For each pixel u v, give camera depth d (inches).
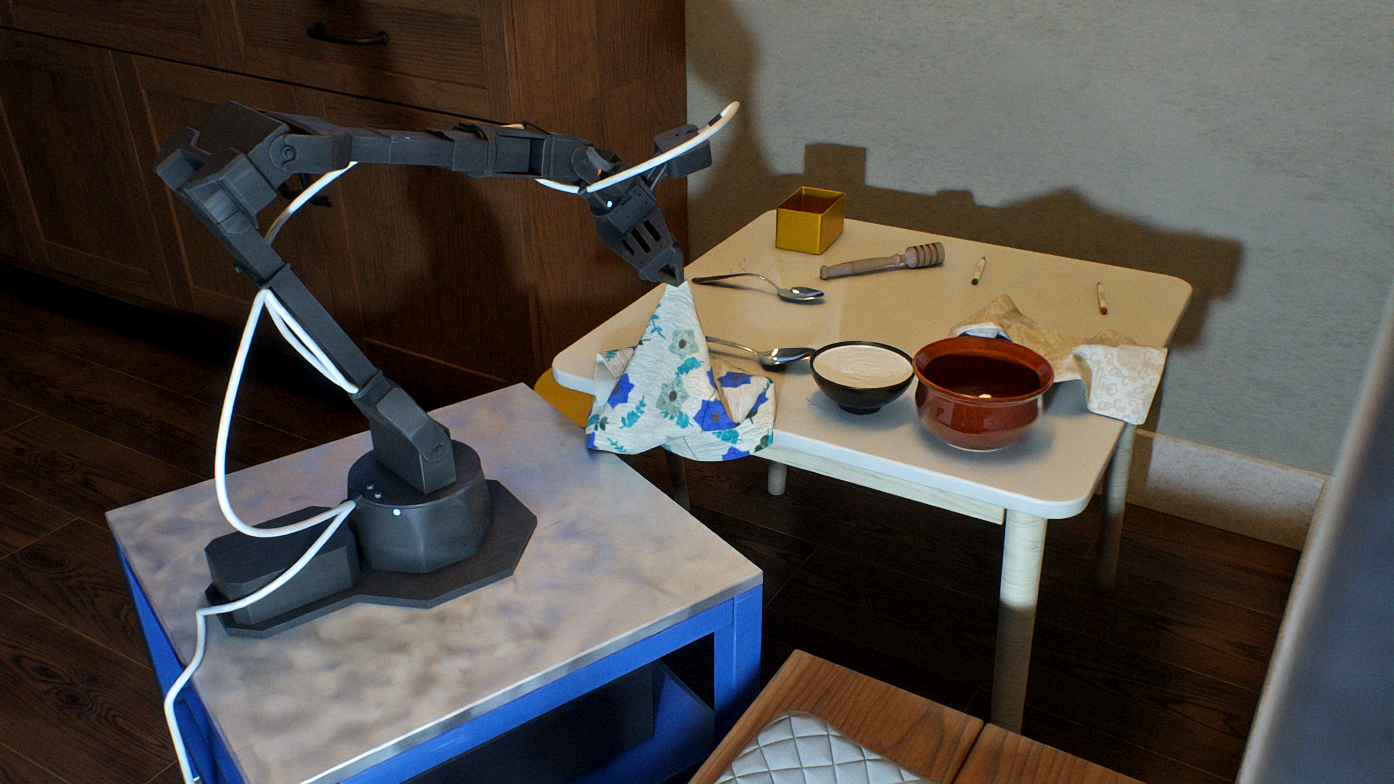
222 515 47.98
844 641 67.64
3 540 76.60
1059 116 71.62
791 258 65.43
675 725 49.94
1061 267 64.10
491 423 54.25
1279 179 66.98
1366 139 64.02
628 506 48.38
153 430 88.43
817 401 51.43
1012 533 47.76
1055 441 48.46
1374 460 2.63
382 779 37.69
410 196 76.09
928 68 74.48
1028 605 49.00
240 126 35.51
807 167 81.86
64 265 100.20
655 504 48.50
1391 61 61.97
